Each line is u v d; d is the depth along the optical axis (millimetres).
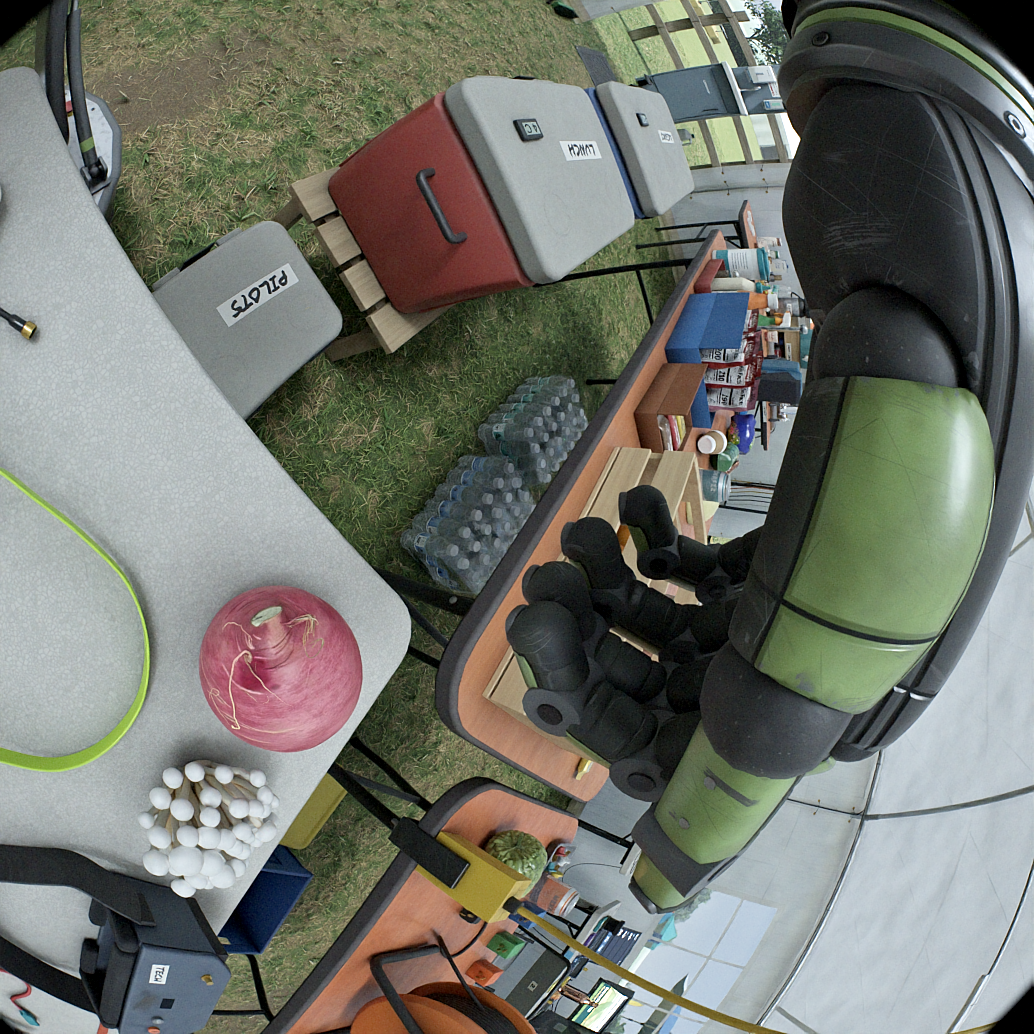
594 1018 1411
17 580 125
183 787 186
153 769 191
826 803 1992
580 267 1820
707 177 2115
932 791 1310
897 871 1169
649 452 587
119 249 136
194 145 528
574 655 84
